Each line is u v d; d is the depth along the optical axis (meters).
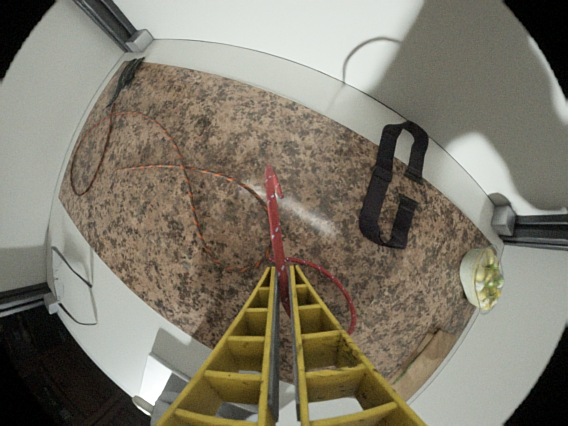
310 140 0.207
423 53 0.101
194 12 0.152
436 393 0.155
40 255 0.205
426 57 0.103
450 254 0.194
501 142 0.106
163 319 0.209
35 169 0.154
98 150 0.221
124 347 0.211
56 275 0.223
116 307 0.213
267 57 0.213
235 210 0.208
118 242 0.214
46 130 0.150
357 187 0.203
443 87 0.119
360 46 0.139
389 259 0.199
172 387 0.194
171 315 0.208
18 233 0.127
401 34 0.097
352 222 0.202
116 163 0.218
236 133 0.210
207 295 0.206
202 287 0.207
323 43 0.159
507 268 0.162
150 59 0.224
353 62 0.166
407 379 0.171
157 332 0.209
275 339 0.055
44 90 0.098
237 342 0.051
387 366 0.193
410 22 0.079
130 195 0.215
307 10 0.119
